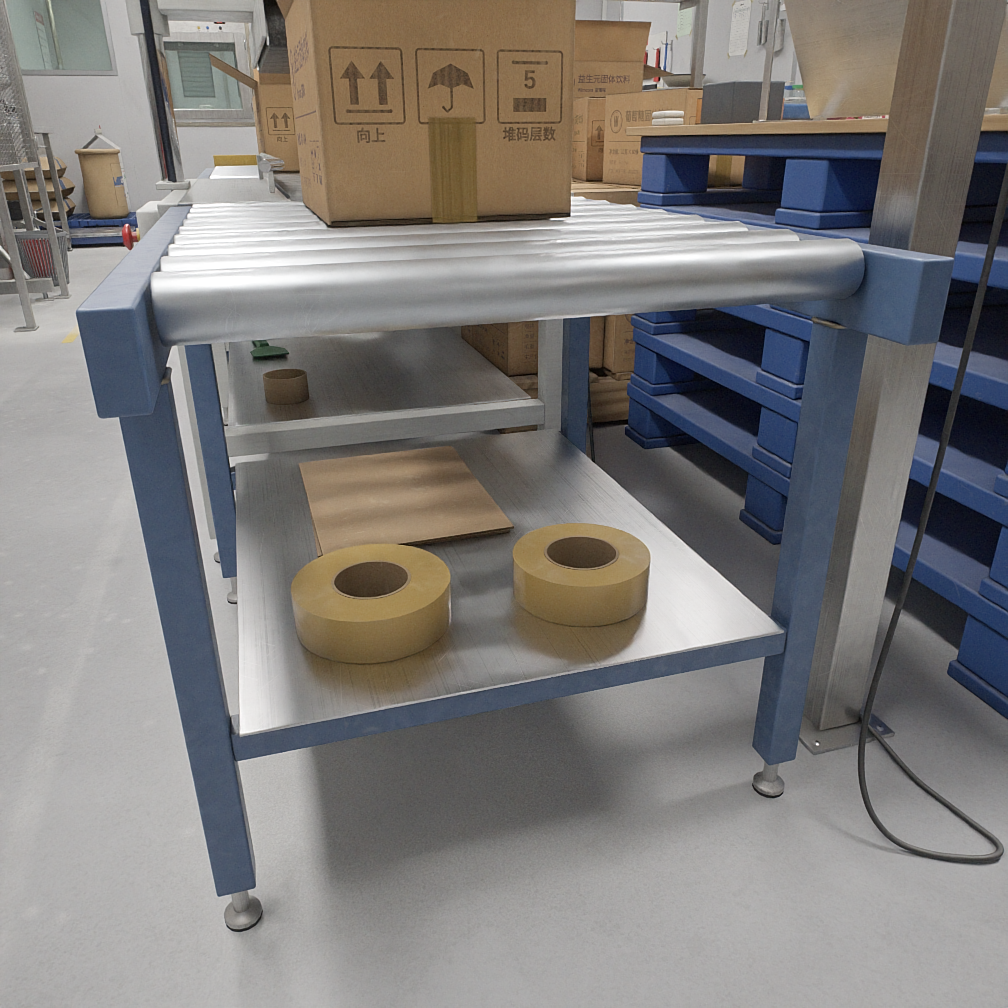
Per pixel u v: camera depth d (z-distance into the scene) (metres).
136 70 6.773
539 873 0.854
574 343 1.350
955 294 1.417
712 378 1.661
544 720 1.078
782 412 1.450
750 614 0.875
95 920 0.807
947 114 0.762
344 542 1.024
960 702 1.104
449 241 0.748
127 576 1.446
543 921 0.801
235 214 1.002
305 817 0.927
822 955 0.765
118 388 0.495
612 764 1.001
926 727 1.058
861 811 0.928
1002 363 1.086
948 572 1.144
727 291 0.651
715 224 0.825
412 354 1.905
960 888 0.832
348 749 1.030
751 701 1.110
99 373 0.488
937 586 1.154
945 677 1.155
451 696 0.761
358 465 1.263
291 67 1.019
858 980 0.742
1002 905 0.813
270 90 2.124
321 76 0.770
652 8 6.163
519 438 1.395
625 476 1.851
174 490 0.610
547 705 1.106
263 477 1.244
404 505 1.123
